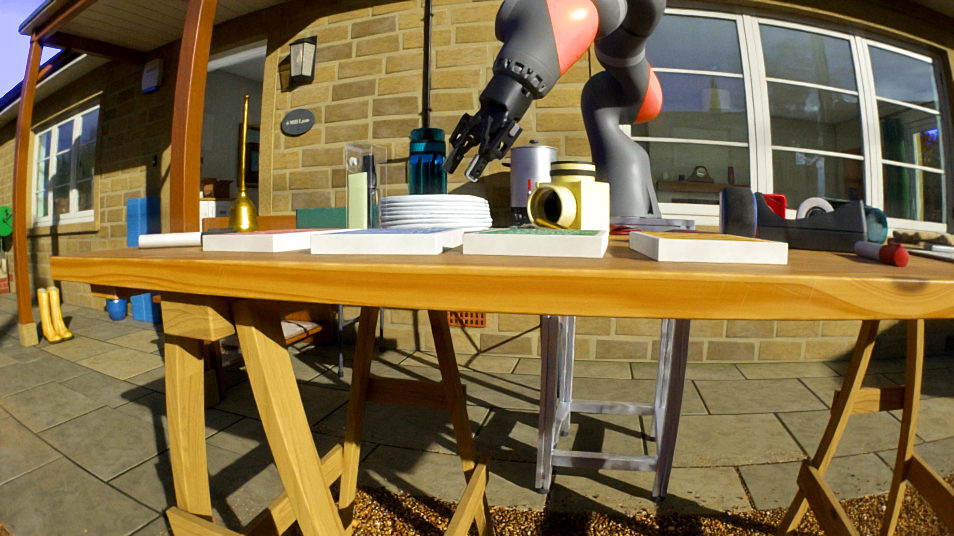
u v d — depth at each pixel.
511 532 1.140
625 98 1.279
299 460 0.421
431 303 0.306
